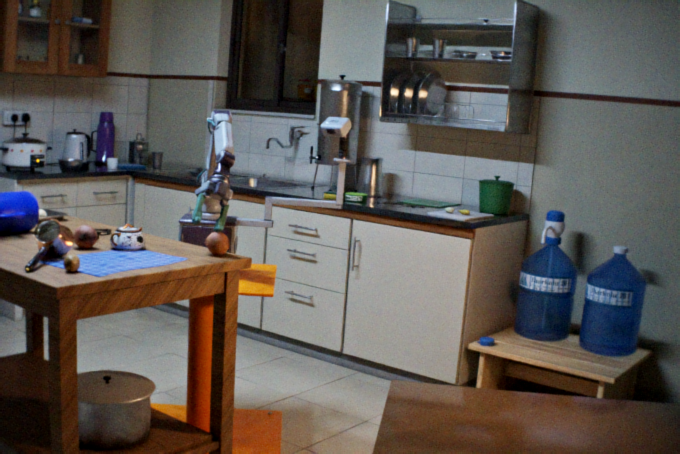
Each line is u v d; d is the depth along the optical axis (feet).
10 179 13.993
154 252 7.995
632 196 11.871
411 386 8.337
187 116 17.558
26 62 14.583
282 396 11.704
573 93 12.292
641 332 11.949
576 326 12.597
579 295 12.527
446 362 11.918
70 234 7.395
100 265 7.179
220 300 8.071
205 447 8.132
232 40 17.008
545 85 12.563
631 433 7.271
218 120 8.313
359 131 14.791
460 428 7.254
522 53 12.168
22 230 8.547
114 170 15.672
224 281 8.001
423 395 8.084
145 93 18.221
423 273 12.033
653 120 11.563
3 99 15.355
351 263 12.824
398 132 14.286
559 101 12.447
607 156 12.056
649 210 11.728
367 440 10.305
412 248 12.113
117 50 17.413
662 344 11.757
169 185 15.264
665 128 11.464
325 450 9.908
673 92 11.336
